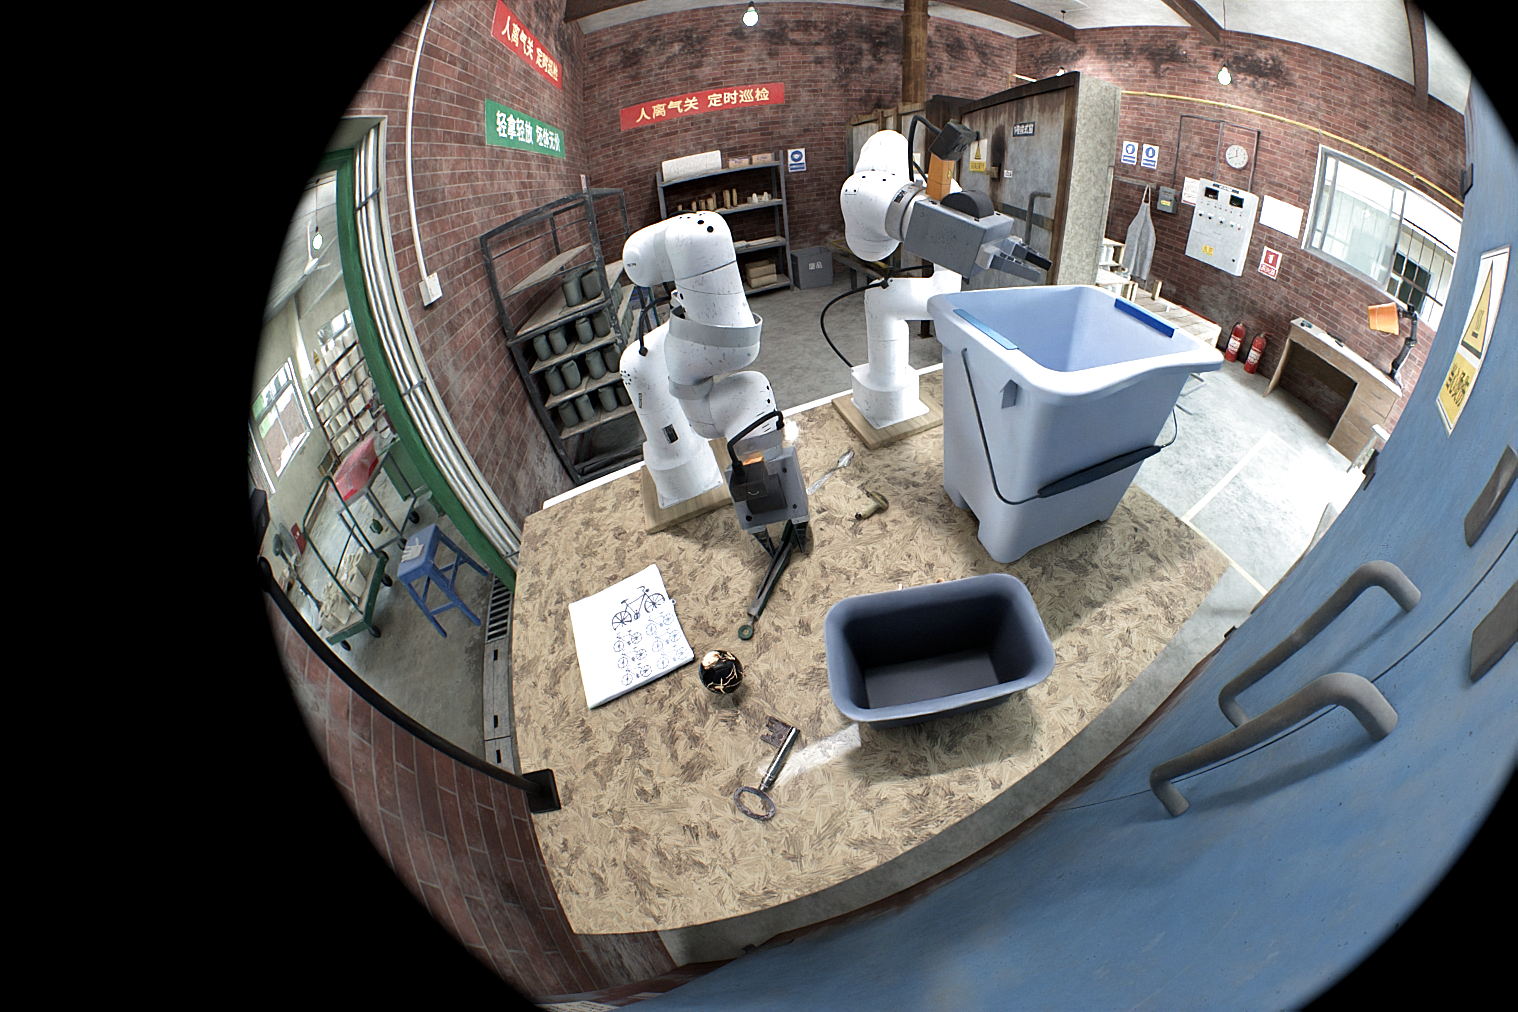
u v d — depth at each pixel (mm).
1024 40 3661
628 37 1847
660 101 2576
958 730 418
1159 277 3949
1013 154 1534
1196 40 2005
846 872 279
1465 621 69
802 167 3879
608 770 315
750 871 263
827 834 313
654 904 193
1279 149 2066
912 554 621
